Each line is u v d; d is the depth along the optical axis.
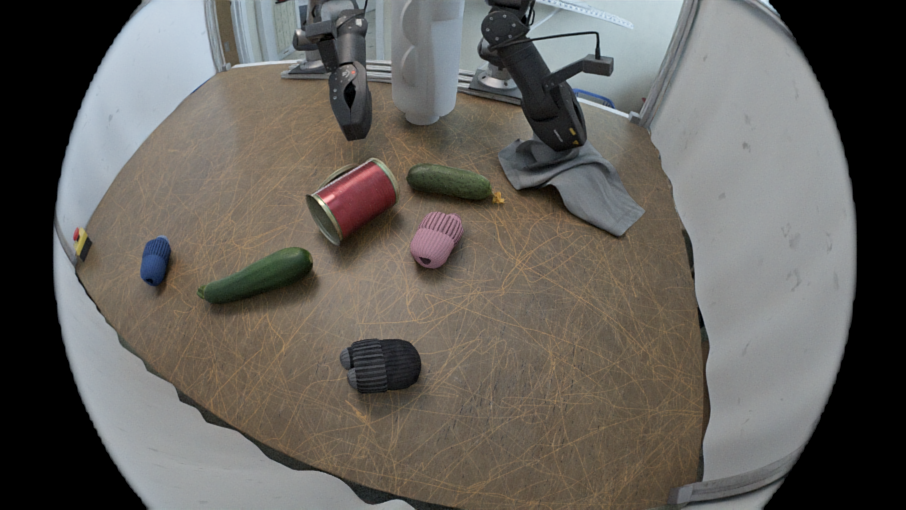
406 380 0.344
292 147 0.613
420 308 0.439
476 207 0.552
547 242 0.522
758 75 0.299
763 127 0.322
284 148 0.610
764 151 0.329
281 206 0.520
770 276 0.304
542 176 0.563
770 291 0.301
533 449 0.341
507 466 0.327
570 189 0.539
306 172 0.571
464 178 0.527
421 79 0.556
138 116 0.580
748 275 0.356
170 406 0.239
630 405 0.374
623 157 0.693
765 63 0.264
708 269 0.469
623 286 0.486
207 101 0.749
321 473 0.290
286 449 0.309
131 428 0.093
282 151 0.605
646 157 0.711
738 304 0.373
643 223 0.573
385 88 0.770
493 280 0.474
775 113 0.280
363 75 0.478
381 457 0.323
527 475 0.321
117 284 0.379
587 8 1.337
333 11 0.495
